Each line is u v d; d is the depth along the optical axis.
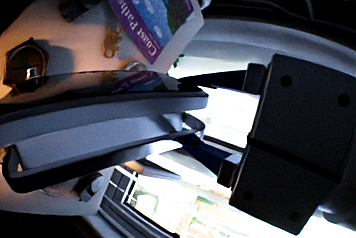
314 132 0.065
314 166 0.063
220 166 0.112
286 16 0.551
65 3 0.115
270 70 0.072
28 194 0.172
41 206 0.201
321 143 0.064
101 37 0.222
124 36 0.266
